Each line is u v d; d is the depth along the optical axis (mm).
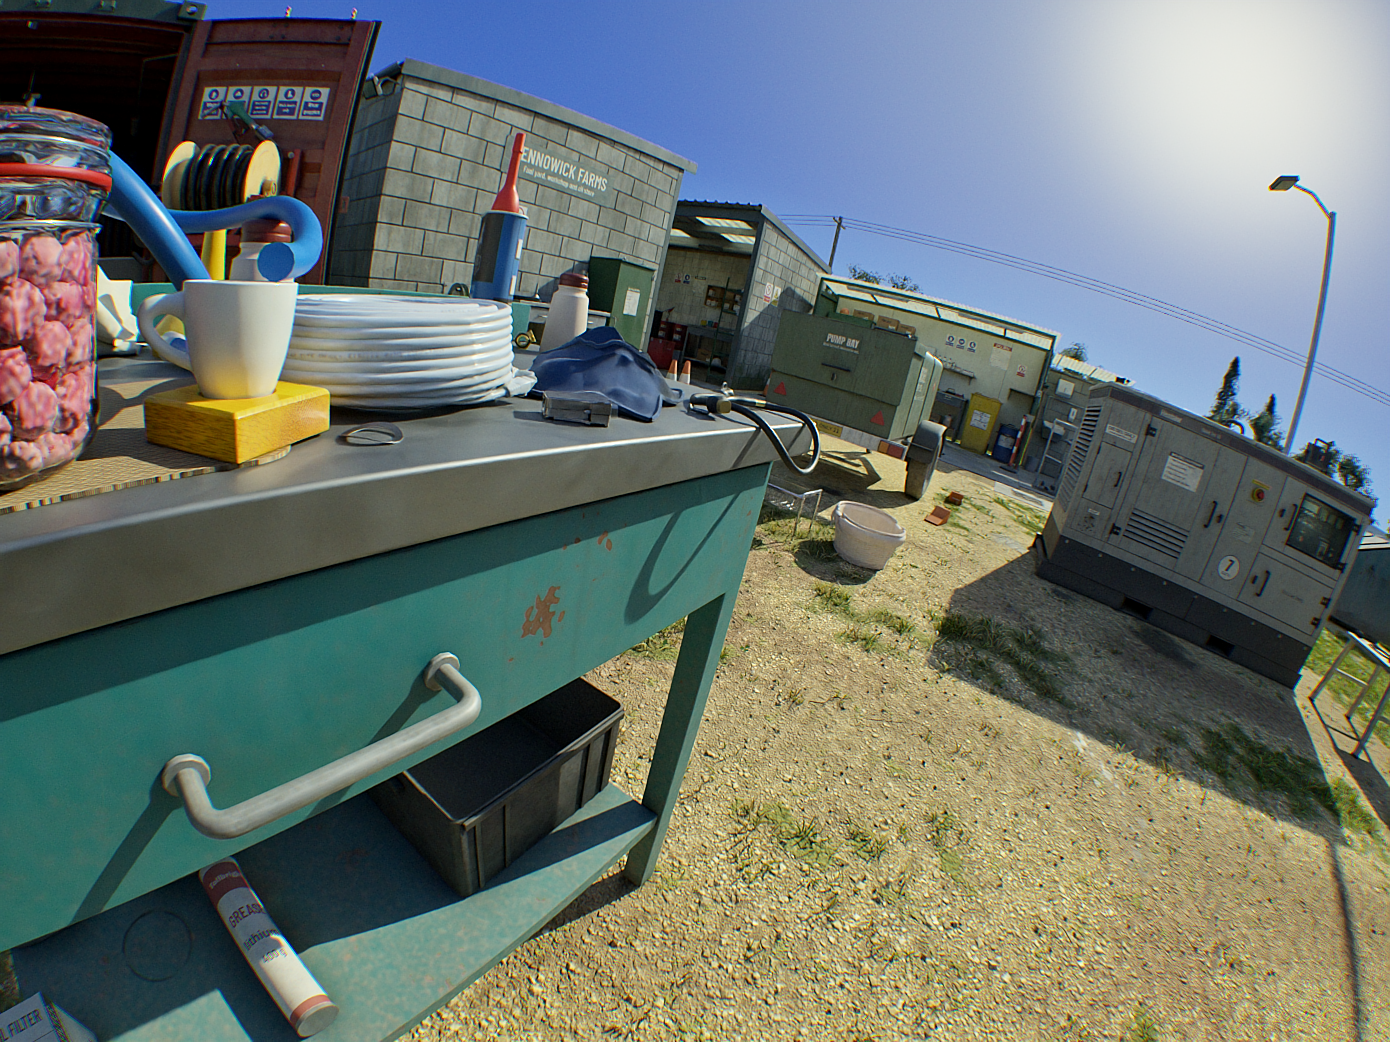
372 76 2832
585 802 719
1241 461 2066
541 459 255
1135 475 2474
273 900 431
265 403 167
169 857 143
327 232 2383
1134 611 2646
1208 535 2246
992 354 8827
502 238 539
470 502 228
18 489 94
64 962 212
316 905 451
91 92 1948
